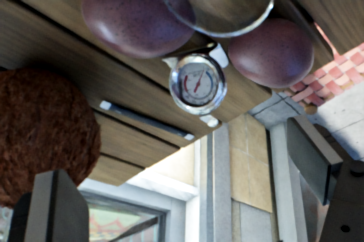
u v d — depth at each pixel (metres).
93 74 0.317
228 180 1.101
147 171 0.915
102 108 0.363
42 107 0.263
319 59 0.336
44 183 0.098
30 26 0.264
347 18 0.295
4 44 0.276
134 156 0.463
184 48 0.303
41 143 0.258
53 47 0.285
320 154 0.114
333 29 0.304
